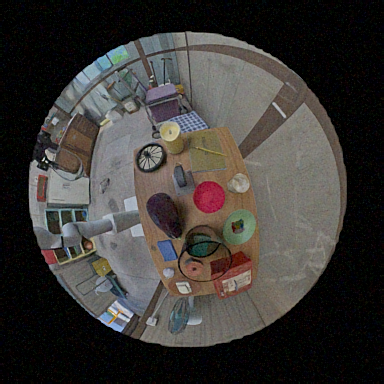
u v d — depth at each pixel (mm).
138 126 1104
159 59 407
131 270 850
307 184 100
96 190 1041
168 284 292
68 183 602
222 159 354
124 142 1087
